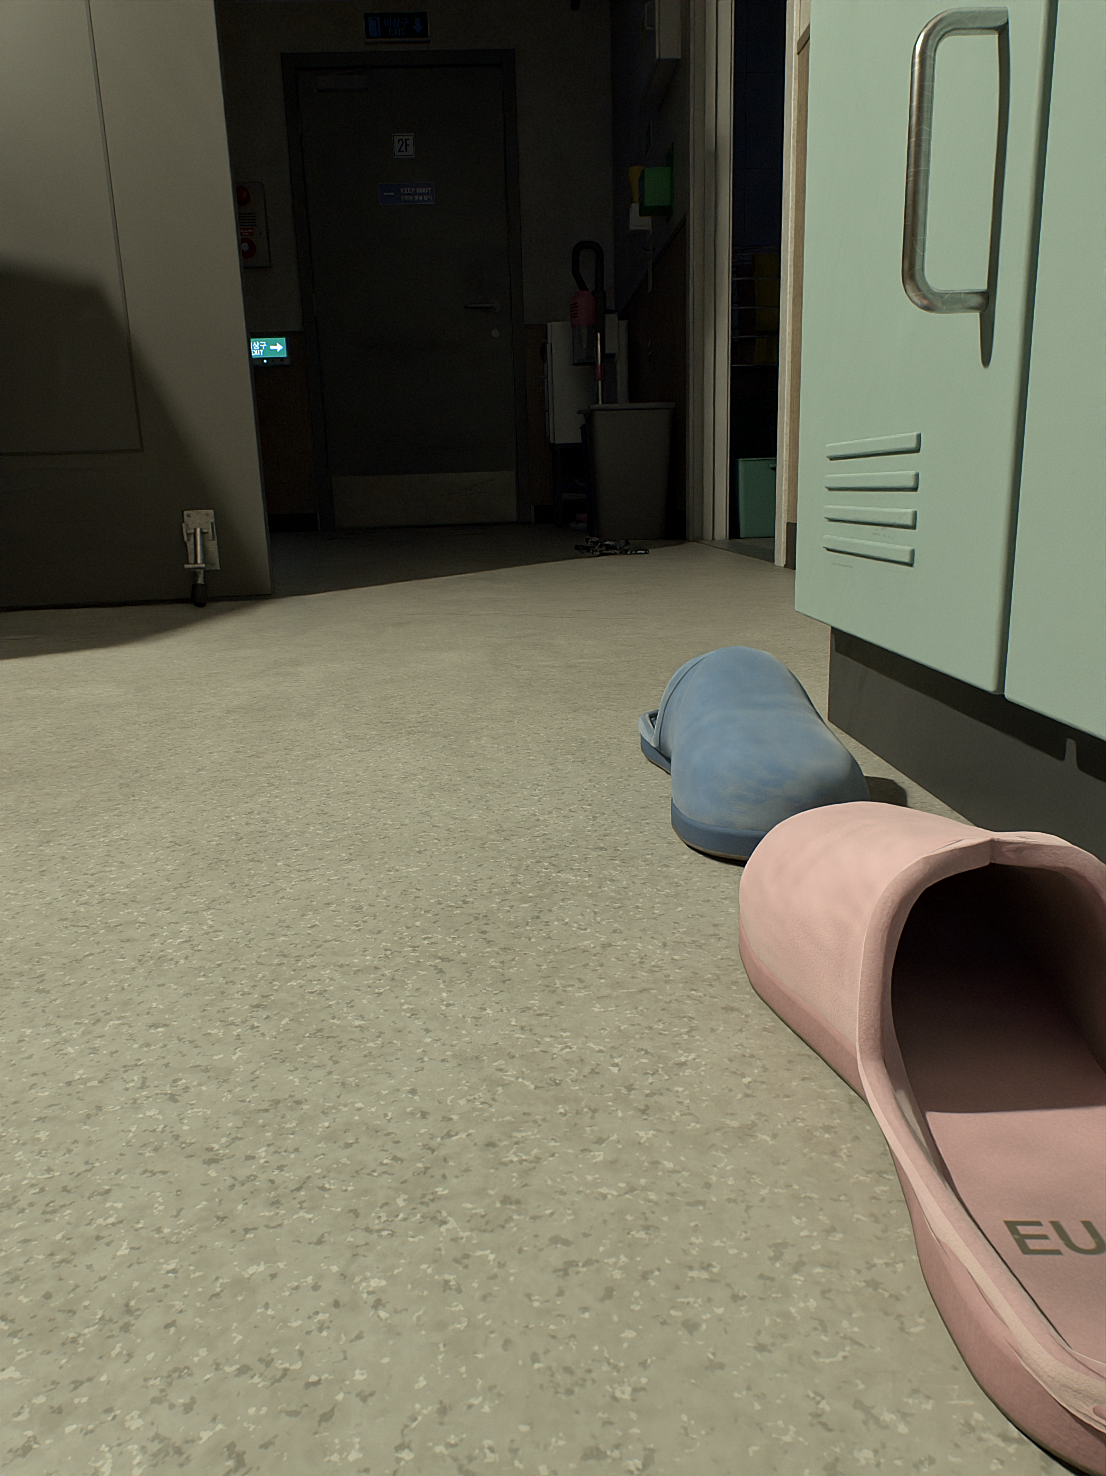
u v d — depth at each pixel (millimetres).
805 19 1807
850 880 294
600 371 4135
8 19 1508
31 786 641
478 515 5090
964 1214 213
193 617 1533
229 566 1736
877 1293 221
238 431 1687
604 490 3231
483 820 546
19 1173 270
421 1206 252
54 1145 281
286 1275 231
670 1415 193
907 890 260
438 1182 261
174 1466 186
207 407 1672
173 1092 304
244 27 4565
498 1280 228
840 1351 206
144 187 1585
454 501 5069
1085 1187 227
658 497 3244
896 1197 250
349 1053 322
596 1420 193
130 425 1661
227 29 4564
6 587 1692
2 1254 241
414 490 5048
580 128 4719
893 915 259
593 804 567
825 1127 278
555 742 708
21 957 399
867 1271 227
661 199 3192
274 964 386
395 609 1550
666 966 374
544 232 4819
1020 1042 289
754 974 349
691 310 2945
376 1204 253
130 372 1643
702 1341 210
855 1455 184
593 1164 266
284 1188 260
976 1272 200
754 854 368
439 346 4893
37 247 1583
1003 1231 214
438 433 4989
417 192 4726
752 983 352
